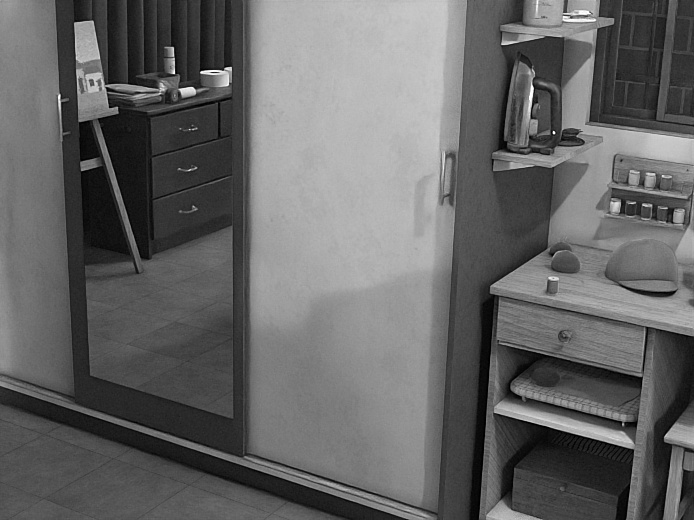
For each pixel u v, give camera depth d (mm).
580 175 3314
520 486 3208
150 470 3549
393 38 2851
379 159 2959
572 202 3347
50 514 3286
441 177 2830
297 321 3229
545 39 3108
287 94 3055
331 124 3008
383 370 3120
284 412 3338
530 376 3186
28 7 3457
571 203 3350
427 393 3065
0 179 3709
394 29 2843
